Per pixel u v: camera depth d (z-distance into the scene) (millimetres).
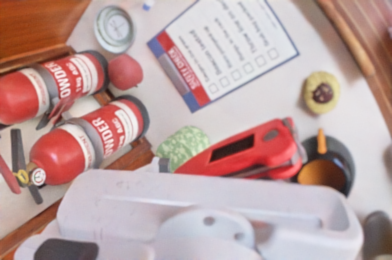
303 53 254
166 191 171
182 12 364
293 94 296
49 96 438
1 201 444
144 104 526
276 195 137
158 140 544
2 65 482
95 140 423
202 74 399
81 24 531
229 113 399
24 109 426
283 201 131
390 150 192
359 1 410
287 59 276
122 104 490
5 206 444
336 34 199
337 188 282
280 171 146
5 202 446
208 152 214
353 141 242
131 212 162
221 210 123
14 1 376
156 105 506
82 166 425
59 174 409
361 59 172
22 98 415
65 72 458
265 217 129
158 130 532
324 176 296
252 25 291
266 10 262
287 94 304
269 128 164
